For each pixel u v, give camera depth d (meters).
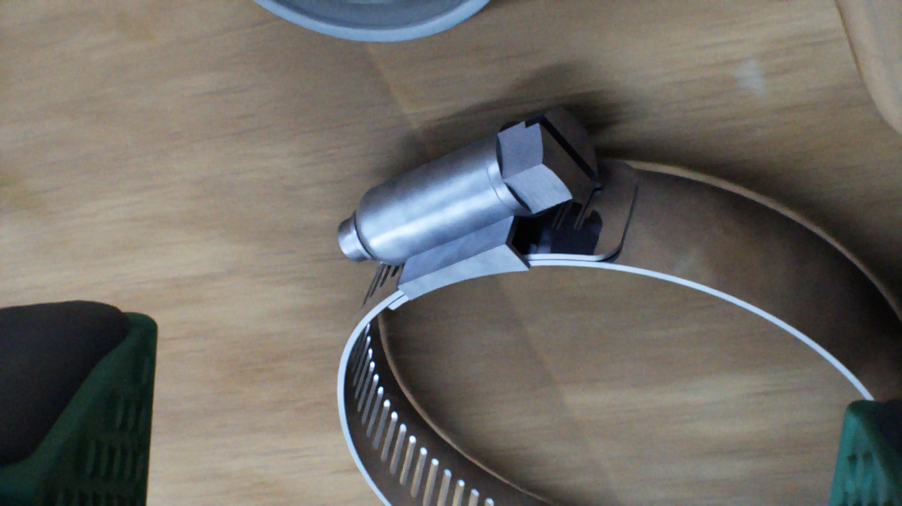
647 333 0.195
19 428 0.128
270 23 0.179
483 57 0.175
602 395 0.204
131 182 0.200
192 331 0.215
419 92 0.180
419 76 0.179
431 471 0.221
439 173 0.174
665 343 0.196
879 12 0.113
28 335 0.144
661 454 0.208
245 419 0.224
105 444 0.138
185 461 0.233
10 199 0.207
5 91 0.195
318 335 0.209
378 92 0.182
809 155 0.173
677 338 0.195
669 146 0.177
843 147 0.171
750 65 0.168
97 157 0.199
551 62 0.173
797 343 0.191
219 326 0.213
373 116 0.184
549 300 0.196
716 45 0.167
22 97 0.195
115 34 0.185
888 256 0.179
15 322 0.146
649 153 0.178
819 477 0.204
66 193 0.204
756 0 0.162
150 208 0.202
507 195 0.169
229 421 0.225
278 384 0.217
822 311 0.173
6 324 0.146
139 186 0.200
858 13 0.114
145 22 0.183
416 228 0.176
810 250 0.176
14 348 0.143
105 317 0.148
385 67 0.179
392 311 0.203
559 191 0.168
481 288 0.197
